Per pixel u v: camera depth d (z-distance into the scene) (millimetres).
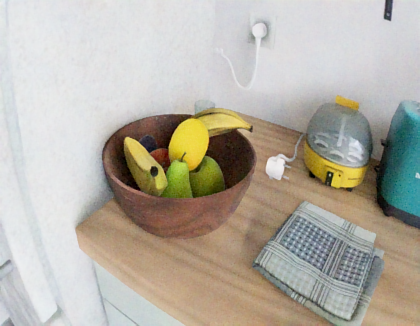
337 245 412
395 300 339
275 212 508
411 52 568
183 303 348
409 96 606
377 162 691
